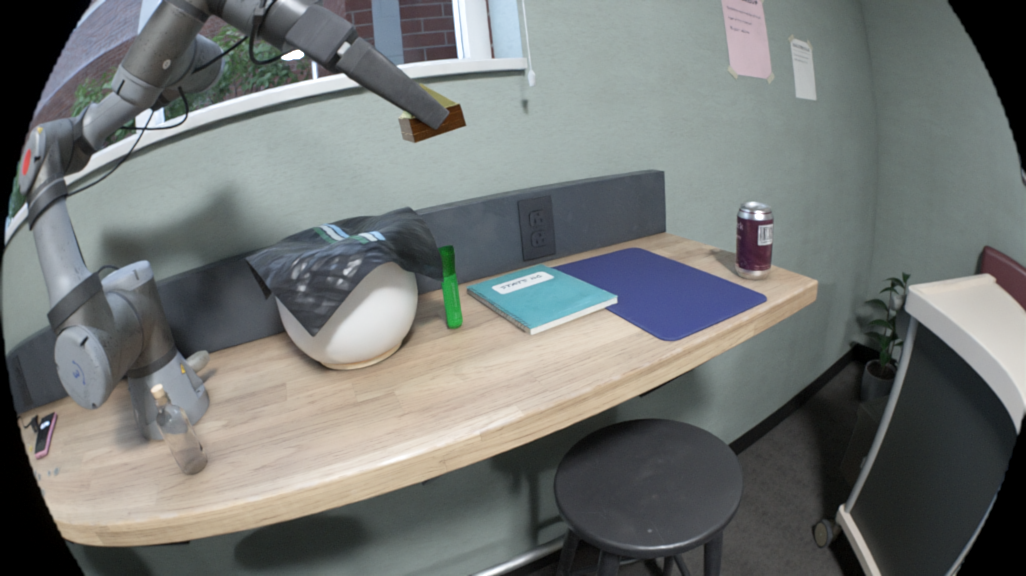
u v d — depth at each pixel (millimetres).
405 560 1025
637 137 970
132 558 651
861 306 1896
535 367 545
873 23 1337
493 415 464
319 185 713
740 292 669
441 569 1089
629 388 520
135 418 421
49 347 462
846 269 1675
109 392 304
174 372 452
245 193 656
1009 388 360
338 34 269
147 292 417
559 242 903
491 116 813
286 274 474
